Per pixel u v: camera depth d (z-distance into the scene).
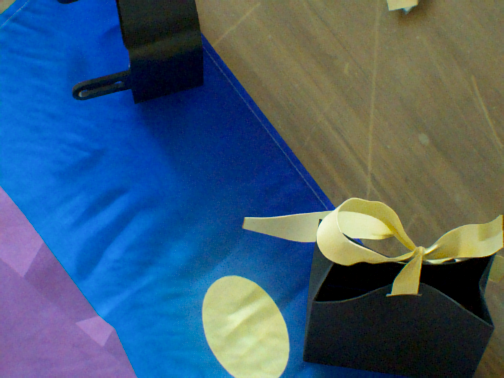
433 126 0.975
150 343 0.921
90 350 0.919
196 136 0.968
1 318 0.924
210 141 0.967
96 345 0.920
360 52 0.992
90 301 0.930
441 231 0.951
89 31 0.991
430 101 0.981
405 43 0.995
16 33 0.990
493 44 0.996
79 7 0.997
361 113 0.977
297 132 0.972
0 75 0.979
